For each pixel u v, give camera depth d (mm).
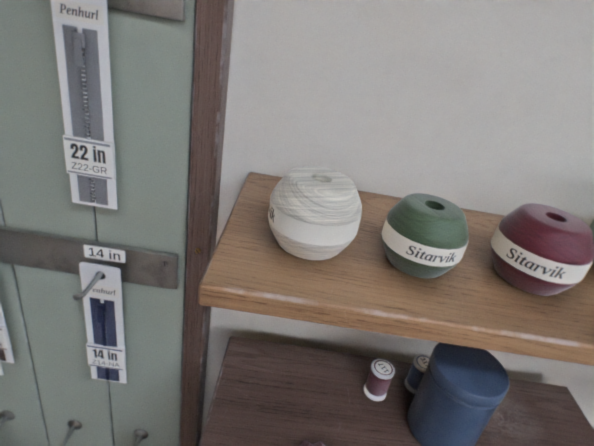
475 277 378
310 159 501
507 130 476
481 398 431
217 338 642
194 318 557
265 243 368
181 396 633
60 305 565
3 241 509
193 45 405
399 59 444
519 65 443
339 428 494
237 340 590
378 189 516
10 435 704
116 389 640
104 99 409
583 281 406
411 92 460
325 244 335
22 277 545
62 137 452
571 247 337
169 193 480
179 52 407
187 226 493
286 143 492
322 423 496
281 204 335
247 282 315
